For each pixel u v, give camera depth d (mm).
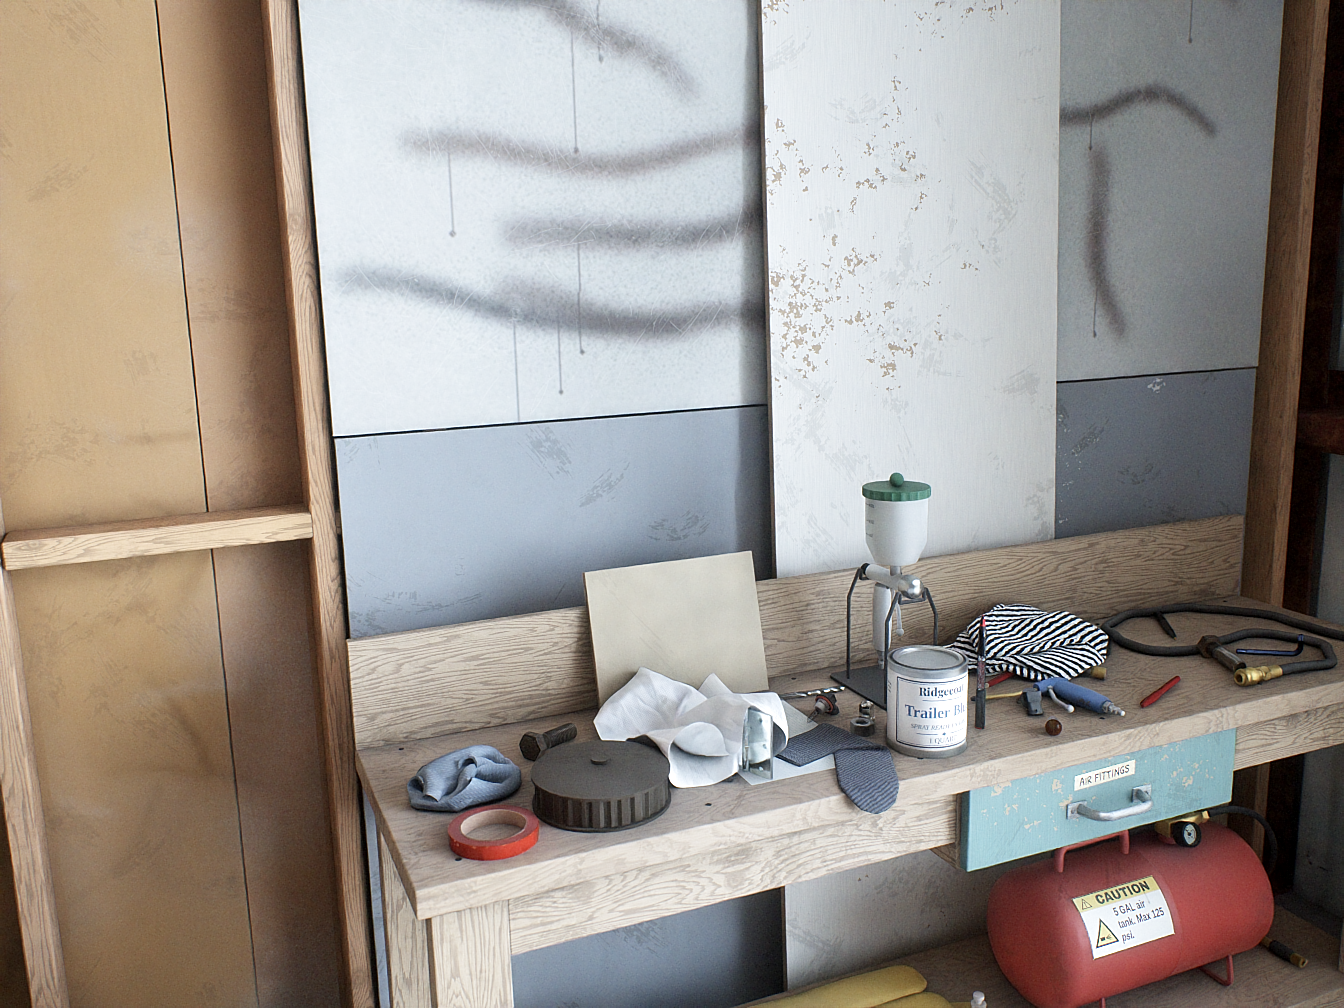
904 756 1597
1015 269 2090
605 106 1786
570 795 1401
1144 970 1905
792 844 1505
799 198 1903
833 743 1624
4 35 1553
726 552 1999
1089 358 2240
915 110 1967
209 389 1725
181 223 1674
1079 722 1699
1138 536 2182
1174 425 2356
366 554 1756
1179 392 2347
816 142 1902
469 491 1803
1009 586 2080
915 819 1579
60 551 1604
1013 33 2024
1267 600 2581
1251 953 2119
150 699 1765
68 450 1665
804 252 1919
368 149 1661
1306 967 2074
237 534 1692
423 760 1622
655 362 1888
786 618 1906
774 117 1867
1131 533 2174
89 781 1750
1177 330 2316
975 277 2058
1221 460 2424
